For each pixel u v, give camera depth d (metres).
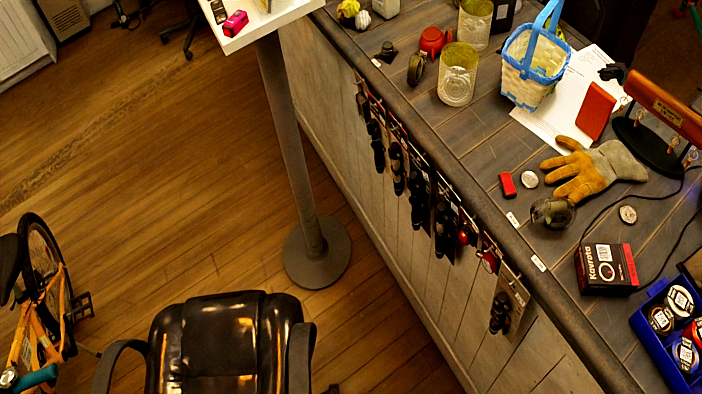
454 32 1.200
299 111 2.212
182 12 3.123
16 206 2.192
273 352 1.083
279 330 1.105
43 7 2.824
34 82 2.881
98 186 2.209
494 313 0.900
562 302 0.739
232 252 1.906
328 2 1.341
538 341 0.904
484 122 0.998
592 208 0.841
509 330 0.929
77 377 1.619
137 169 2.248
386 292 1.740
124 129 2.444
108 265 1.919
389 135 1.245
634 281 0.700
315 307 1.730
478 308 1.139
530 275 0.779
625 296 0.730
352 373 1.571
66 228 2.067
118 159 2.308
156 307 1.781
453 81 1.020
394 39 1.202
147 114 2.495
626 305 0.720
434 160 0.959
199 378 1.091
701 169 0.866
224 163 2.207
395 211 1.464
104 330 1.733
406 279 1.648
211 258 1.897
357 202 1.866
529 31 1.028
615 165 0.867
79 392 1.583
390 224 1.574
